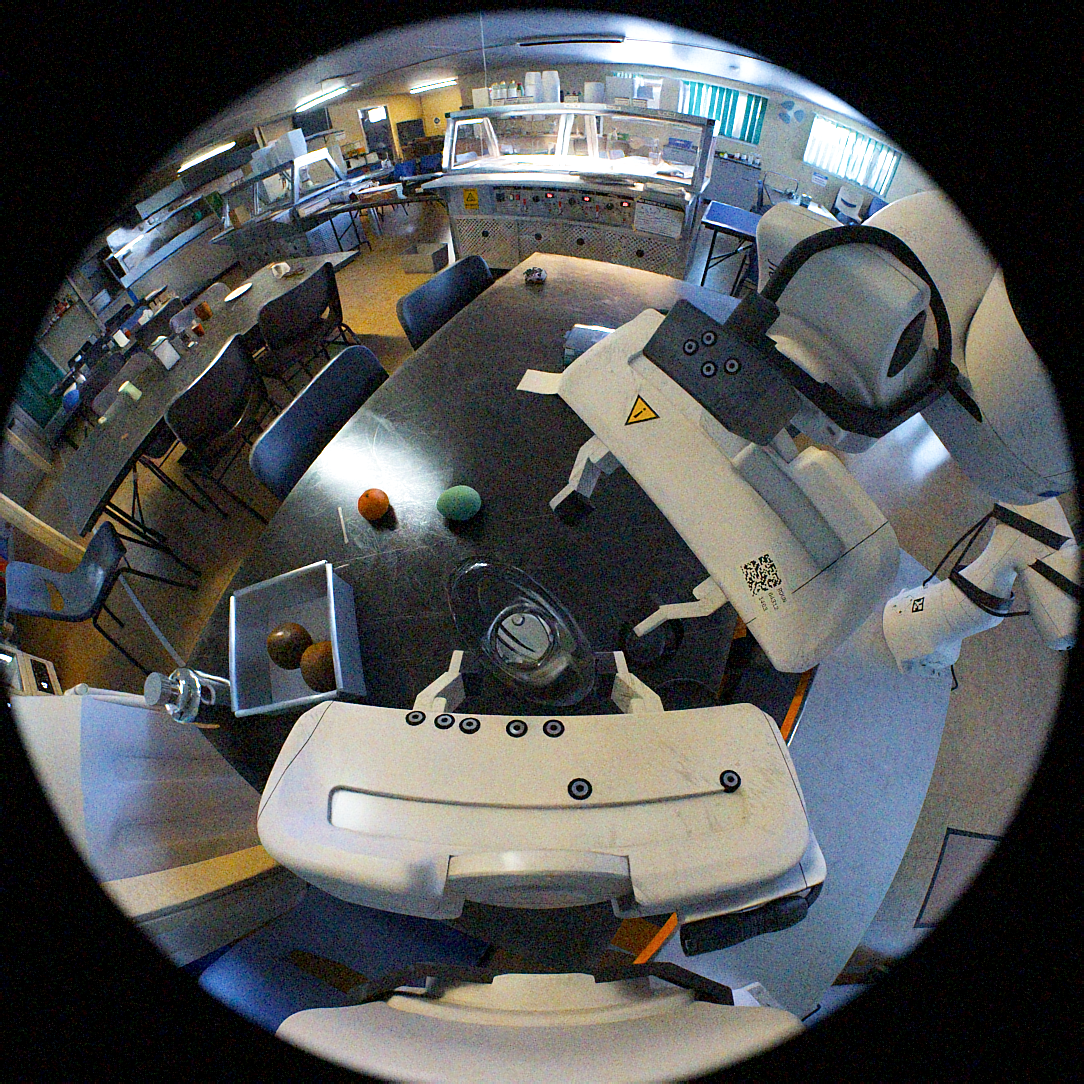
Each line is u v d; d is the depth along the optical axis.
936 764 0.903
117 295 2.577
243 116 1.708
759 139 2.891
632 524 0.622
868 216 2.870
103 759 0.351
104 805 0.308
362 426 0.756
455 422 0.742
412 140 5.305
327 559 0.613
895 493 1.513
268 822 0.079
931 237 0.069
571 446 0.701
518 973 0.051
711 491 0.151
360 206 2.065
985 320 0.061
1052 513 0.187
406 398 0.788
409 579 0.592
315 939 0.455
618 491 0.652
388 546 0.620
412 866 0.075
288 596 0.540
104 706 0.398
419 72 2.537
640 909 0.081
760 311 0.088
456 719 0.133
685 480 0.158
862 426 0.114
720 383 0.089
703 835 0.089
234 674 0.431
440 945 0.527
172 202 3.549
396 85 3.118
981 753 0.857
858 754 0.426
